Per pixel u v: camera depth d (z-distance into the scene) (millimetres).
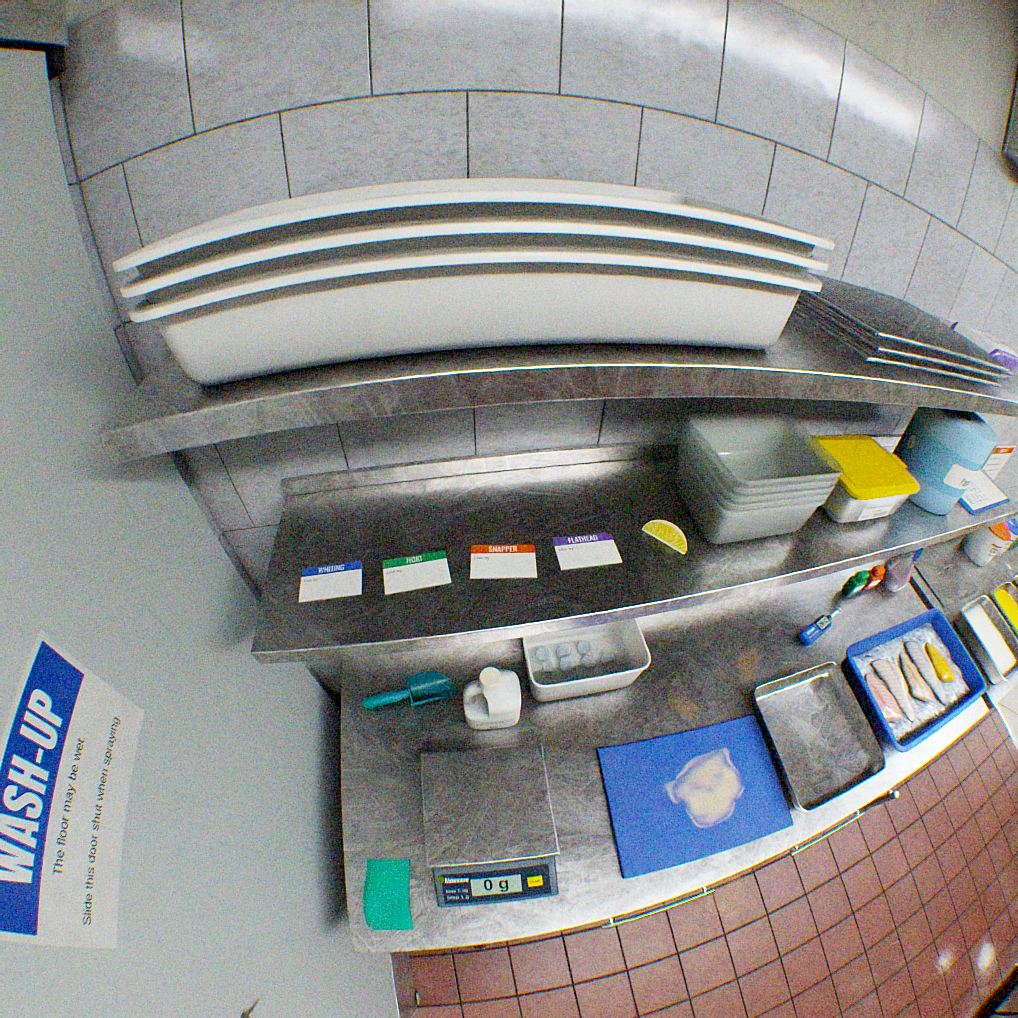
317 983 489
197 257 193
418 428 637
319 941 569
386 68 293
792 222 466
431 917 611
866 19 217
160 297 201
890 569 1114
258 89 274
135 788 309
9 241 173
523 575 558
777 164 403
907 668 892
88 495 323
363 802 763
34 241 203
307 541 593
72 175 249
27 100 122
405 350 278
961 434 550
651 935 1131
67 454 292
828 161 392
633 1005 941
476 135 366
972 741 1443
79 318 290
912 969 763
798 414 738
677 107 353
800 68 297
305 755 803
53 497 272
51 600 259
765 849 673
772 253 236
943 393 350
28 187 172
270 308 230
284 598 523
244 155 323
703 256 250
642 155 399
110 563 351
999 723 1467
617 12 266
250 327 236
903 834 1220
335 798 909
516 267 243
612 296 268
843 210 447
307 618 504
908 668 891
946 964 708
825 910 1079
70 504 296
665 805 754
